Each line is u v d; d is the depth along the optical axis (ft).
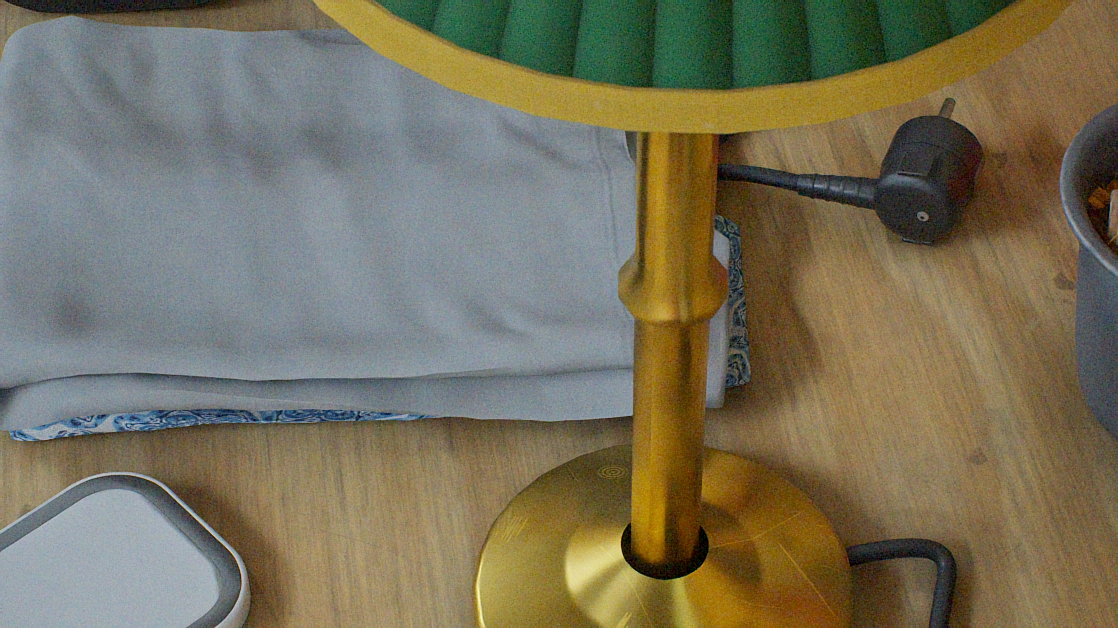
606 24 1.587
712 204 2.079
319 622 2.523
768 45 1.586
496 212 2.762
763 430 2.702
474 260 2.749
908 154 2.852
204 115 2.926
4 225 2.743
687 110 1.592
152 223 2.749
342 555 2.585
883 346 2.790
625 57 1.590
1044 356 2.776
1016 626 2.508
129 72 2.936
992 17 1.640
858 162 3.012
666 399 2.235
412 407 2.642
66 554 2.542
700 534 2.599
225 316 2.706
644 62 1.589
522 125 2.971
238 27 3.214
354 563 2.577
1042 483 2.643
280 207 2.760
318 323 2.698
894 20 1.603
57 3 3.213
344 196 2.770
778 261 2.891
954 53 1.624
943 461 2.667
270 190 2.772
